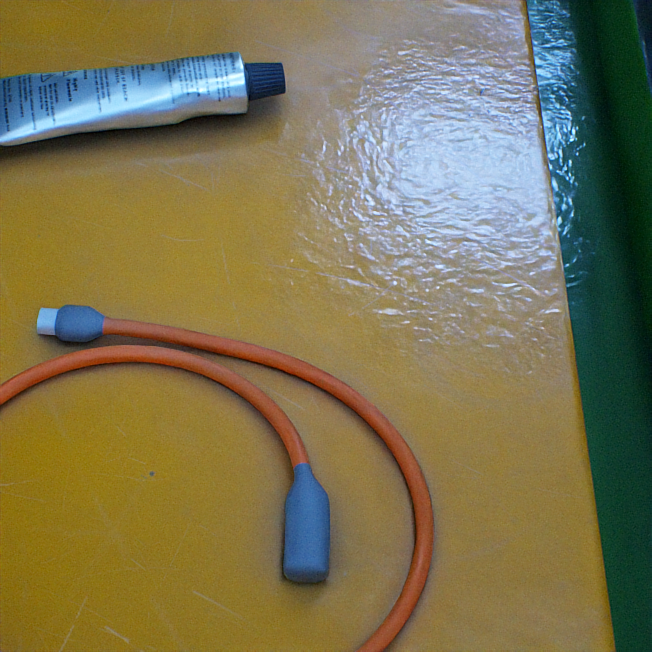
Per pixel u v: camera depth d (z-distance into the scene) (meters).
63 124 0.703
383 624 0.579
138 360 0.646
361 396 0.635
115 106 0.706
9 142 0.702
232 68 0.711
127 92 0.707
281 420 0.625
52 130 0.703
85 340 0.648
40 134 0.703
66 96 0.707
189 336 0.648
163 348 0.646
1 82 0.718
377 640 0.575
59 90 0.710
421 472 0.616
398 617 0.580
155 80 0.709
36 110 0.705
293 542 0.589
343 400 0.636
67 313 0.648
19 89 0.713
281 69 0.718
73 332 0.646
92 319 0.647
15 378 0.636
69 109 0.704
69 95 0.707
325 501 0.600
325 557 0.587
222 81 0.709
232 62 0.712
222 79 0.709
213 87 0.709
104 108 0.705
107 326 0.648
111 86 0.708
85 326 0.646
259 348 0.647
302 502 0.598
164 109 0.709
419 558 0.594
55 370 0.641
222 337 0.650
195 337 0.648
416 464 0.618
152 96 0.707
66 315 0.648
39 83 0.713
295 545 0.588
